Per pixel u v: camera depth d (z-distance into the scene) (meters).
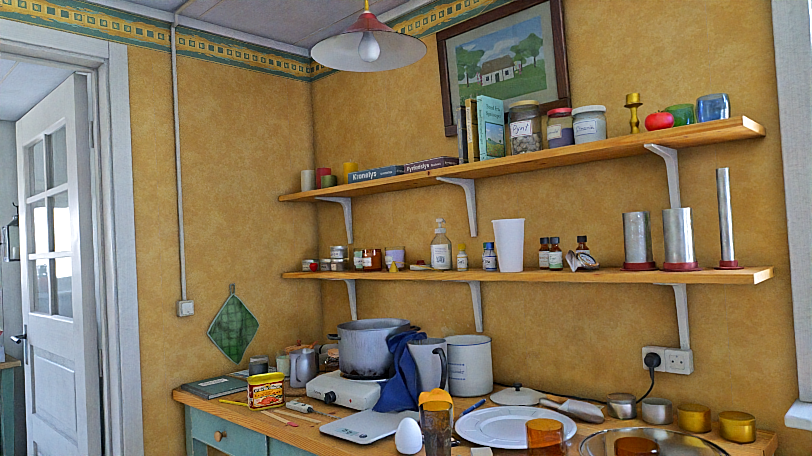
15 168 2.966
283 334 2.126
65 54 1.634
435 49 1.809
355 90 2.092
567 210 1.491
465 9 1.719
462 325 1.752
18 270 2.950
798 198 1.105
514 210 1.608
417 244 1.882
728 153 1.218
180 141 1.873
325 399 1.472
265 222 2.096
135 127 1.768
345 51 1.508
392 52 1.524
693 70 1.265
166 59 1.854
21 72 2.213
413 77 1.880
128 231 1.724
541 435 1.179
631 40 1.362
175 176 1.854
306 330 2.205
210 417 1.653
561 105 1.478
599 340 1.435
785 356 1.152
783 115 1.120
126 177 1.729
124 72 1.742
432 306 1.840
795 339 1.114
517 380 1.612
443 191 1.796
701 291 1.262
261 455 1.453
